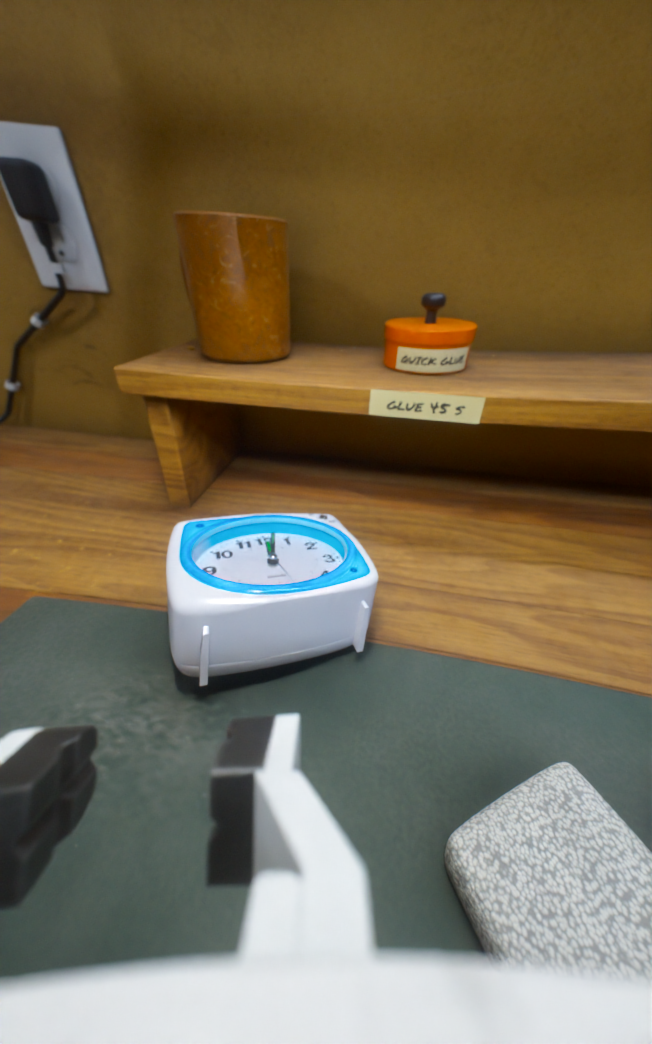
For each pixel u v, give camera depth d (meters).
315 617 0.194
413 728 0.188
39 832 0.073
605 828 0.144
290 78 0.308
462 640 0.240
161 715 0.192
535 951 0.121
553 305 0.347
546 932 0.124
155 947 0.135
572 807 0.148
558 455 0.412
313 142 0.322
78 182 0.368
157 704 0.196
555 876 0.133
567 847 0.139
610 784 0.174
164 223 0.370
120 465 0.429
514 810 0.146
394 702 0.198
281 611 0.184
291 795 0.063
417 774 0.172
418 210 0.330
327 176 0.330
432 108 0.302
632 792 0.173
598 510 0.370
